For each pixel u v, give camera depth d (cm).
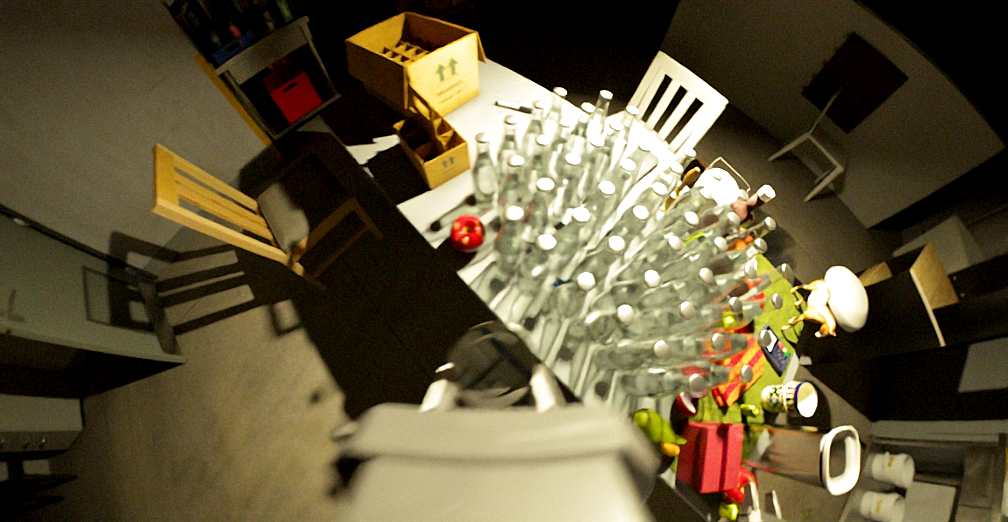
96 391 101.7
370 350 126.2
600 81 212.6
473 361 13.5
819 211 153.0
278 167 182.0
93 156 74.1
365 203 162.7
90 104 61.4
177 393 110.2
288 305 136.1
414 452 7.1
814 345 98.1
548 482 6.1
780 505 75.7
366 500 5.4
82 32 42.0
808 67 128.9
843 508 62.9
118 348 76.2
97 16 43.8
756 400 45.9
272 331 129.6
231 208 90.3
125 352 80.1
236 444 101.7
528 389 13.0
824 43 107.6
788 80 149.4
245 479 93.9
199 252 153.0
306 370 121.3
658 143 122.1
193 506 81.8
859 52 88.5
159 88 87.8
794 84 146.9
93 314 72.8
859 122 114.0
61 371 88.7
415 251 148.0
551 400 11.2
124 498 72.6
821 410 93.3
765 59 155.3
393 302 136.4
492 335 14.1
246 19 137.0
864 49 84.2
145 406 103.6
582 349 55.0
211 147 133.5
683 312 35.2
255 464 98.2
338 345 127.1
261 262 147.9
